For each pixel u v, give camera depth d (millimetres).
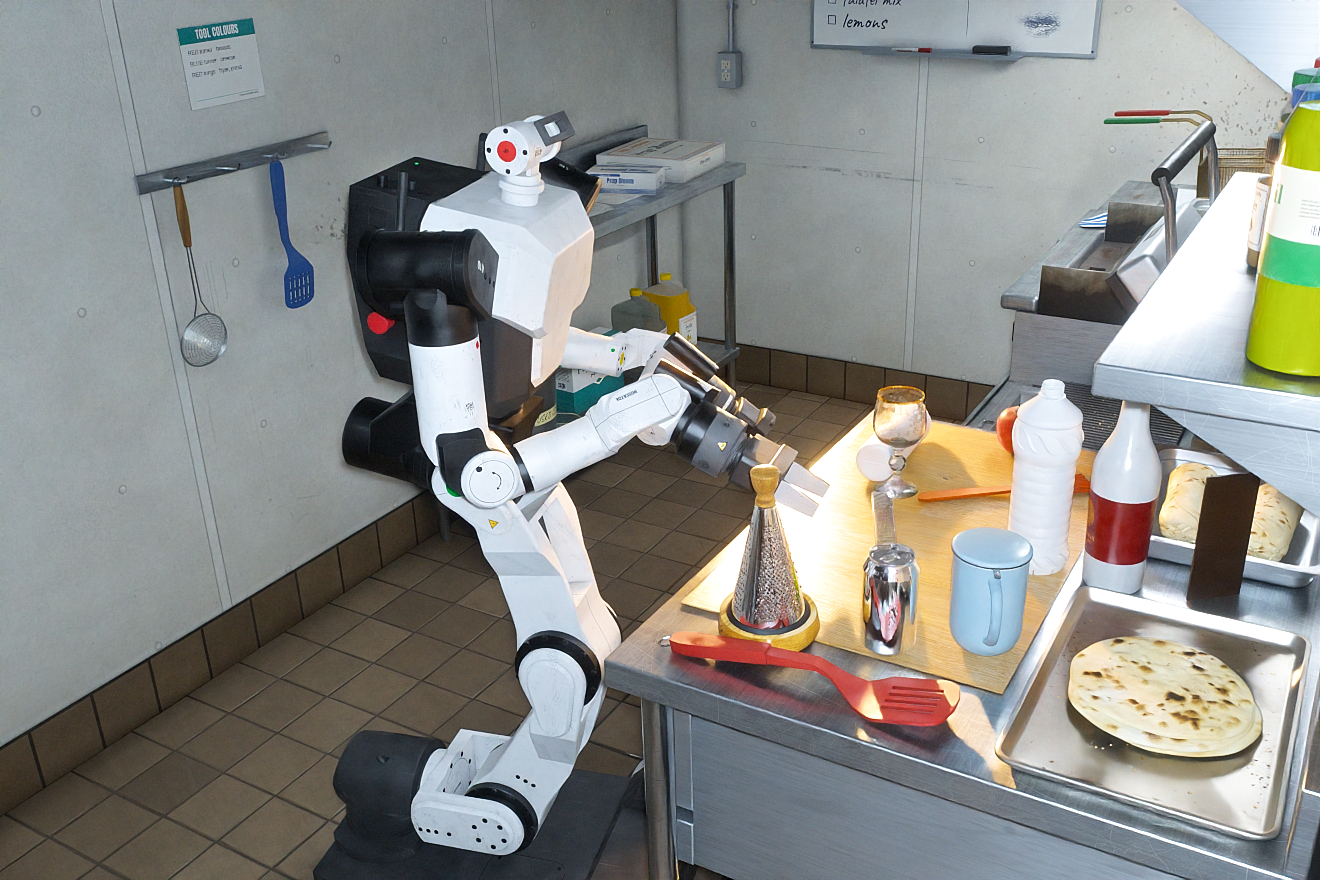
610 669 1477
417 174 1771
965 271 4143
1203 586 1554
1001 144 3929
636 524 3706
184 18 2628
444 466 1593
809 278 4450
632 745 2750
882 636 1439
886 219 4219
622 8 4042
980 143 3962
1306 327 990
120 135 2547
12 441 2464
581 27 3866
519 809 2103
